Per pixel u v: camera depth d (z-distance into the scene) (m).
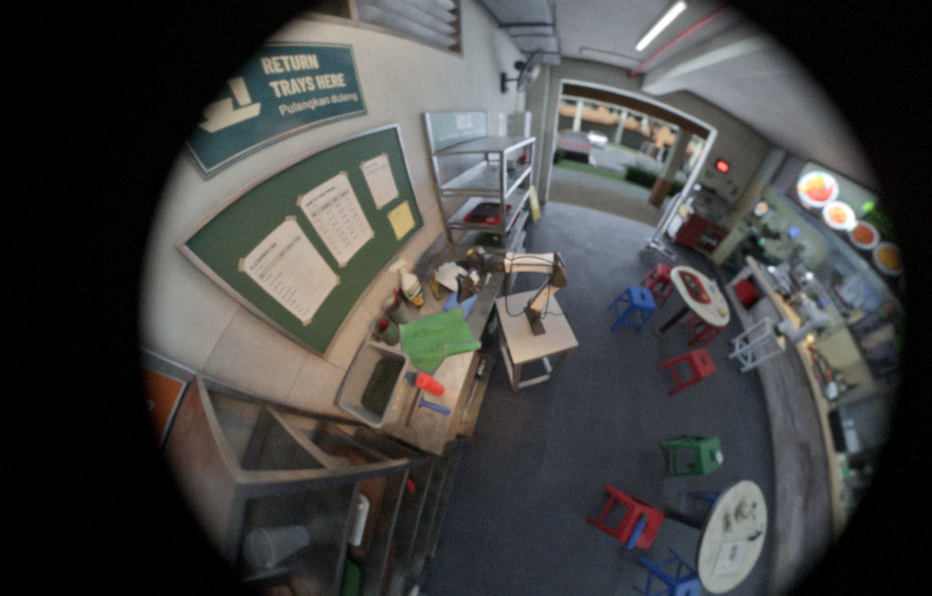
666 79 0.797
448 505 1.041
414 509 0.560
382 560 0.269
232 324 0.182
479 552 0.837
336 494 0.232
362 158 0.437
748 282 2.080
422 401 0.696
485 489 1.145
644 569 0.669
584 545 0.879
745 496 0.465
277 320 0.319
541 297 0.856
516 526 0.986
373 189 0.555
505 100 1.300
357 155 0.411
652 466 1.220
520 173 1.304
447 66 0.495
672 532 0.834
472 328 0.915
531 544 0.899
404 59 0.295
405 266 0.948
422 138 0.680
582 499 1.110
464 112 0.838
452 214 1.276
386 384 0.712
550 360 1.771
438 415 0.687
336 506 0.215
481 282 1.081
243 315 0.213
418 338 0.864
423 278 1.089
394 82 0.345
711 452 0.897
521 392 1.598
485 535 0.928
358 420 0.701
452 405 0.714
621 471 1.222
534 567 0.778
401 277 0.859
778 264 2.267
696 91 0.969
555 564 0.791
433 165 0.836
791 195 0.953
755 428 1.251
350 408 0.551
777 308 1.477
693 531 0.789
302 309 0.405
